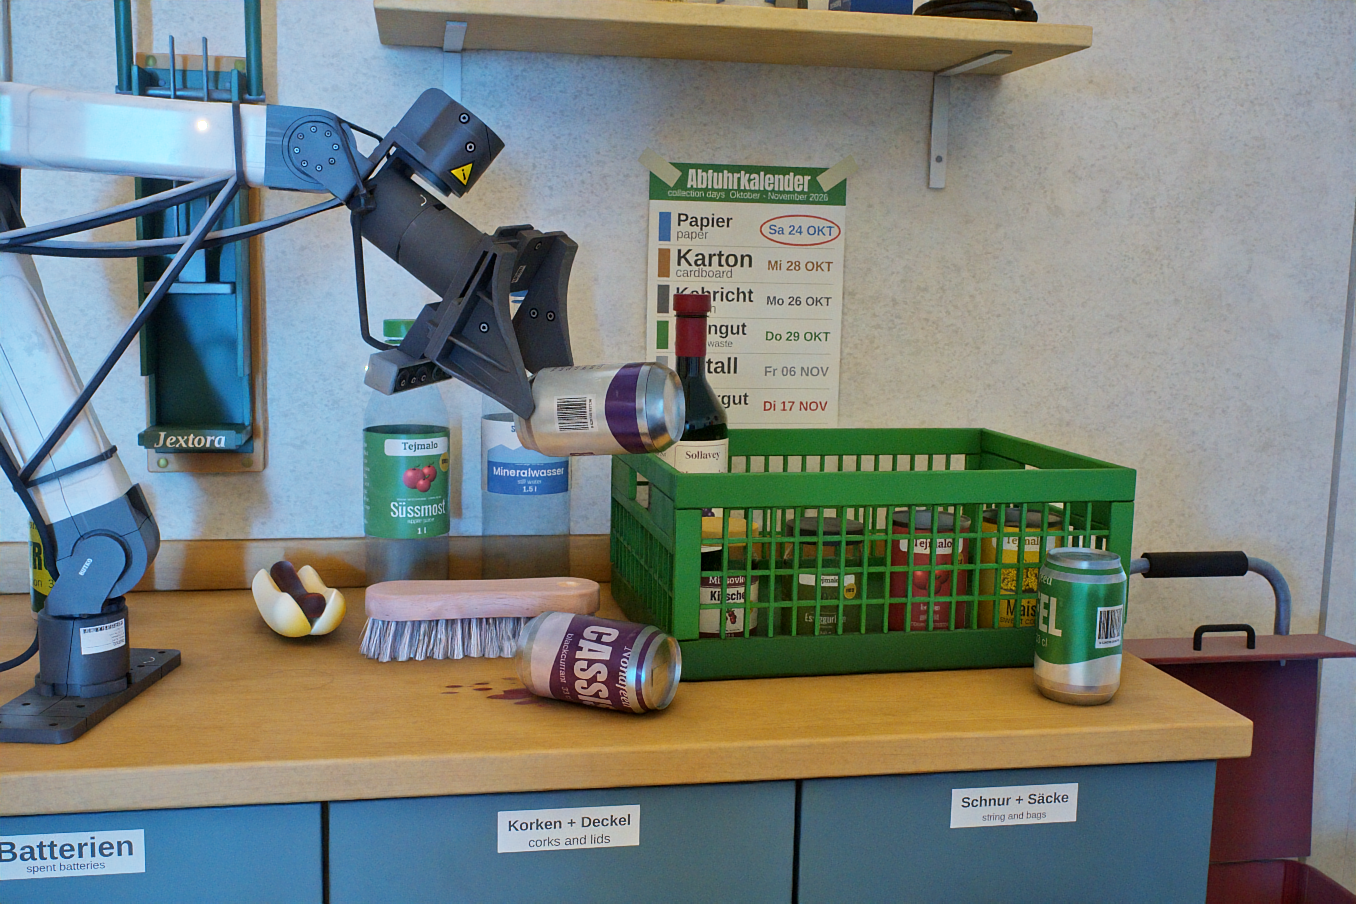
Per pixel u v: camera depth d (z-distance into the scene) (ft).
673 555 3.602
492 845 3.168
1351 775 5.437
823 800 3.300
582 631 3.374
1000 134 4.869
